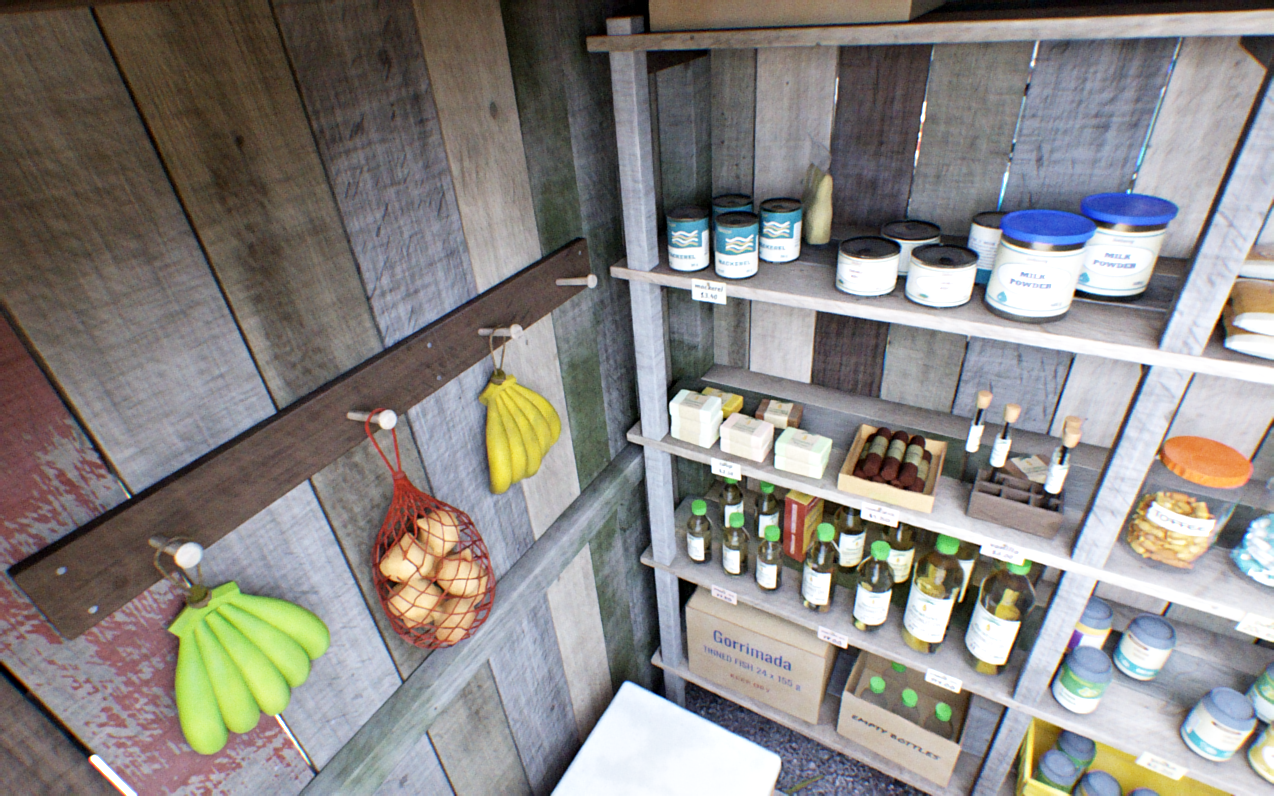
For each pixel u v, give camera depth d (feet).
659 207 4.418
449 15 2.616
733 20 2.883
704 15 2.934
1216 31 2.088
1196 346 2.565
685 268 3.648
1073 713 3.885
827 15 2.688
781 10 2.766
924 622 4.127
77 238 1.758
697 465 5.556
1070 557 3.324
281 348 2.330
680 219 3.498
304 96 2.199
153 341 1.972
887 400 4.597
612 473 4.515
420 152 2.649
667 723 4.744
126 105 1.784
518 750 4.476
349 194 2.420
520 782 4.591
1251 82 2.893
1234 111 2.968
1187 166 3.148
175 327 2.016
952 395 4.352
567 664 4.791
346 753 2.993
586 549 4.637
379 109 2.446
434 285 2.873
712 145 4.307
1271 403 3.468
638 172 3.433
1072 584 3.376
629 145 3.378
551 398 3.839
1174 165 3.170
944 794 4.789
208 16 1.903
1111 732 3.776
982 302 3.096
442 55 2.631
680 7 2.970
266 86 2.084
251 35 2.013
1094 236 2.917
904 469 3.717
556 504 4.155
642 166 3.427
